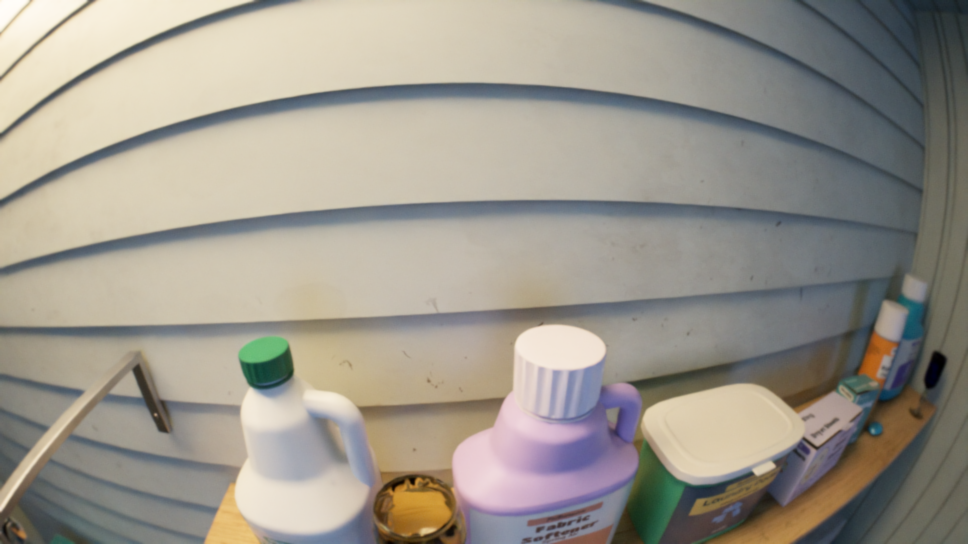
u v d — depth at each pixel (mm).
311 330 381
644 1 297
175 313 345
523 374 264
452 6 289
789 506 350
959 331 344
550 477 269
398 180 337
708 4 300
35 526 496
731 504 312
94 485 428
